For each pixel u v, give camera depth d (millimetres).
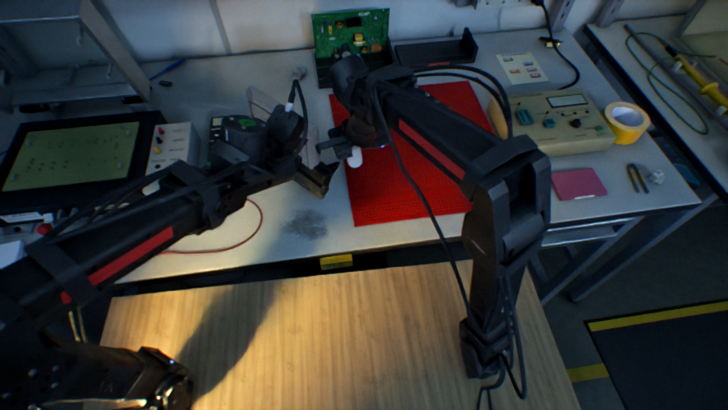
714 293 1770
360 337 736
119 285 830
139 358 525
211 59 1247
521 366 444
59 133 964
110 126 979
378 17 1155
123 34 1173
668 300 1749
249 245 874
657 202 950
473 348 610
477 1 1157
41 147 938
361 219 911
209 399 675
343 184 972
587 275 1639
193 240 879
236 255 859
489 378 698
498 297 464
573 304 1733
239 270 861
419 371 703
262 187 580
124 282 825
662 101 1154
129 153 930
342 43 1207
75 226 897
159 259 852
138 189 492
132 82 910
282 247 871
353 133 652
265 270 1810
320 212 925
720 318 1701
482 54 1275
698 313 1712
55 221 820
